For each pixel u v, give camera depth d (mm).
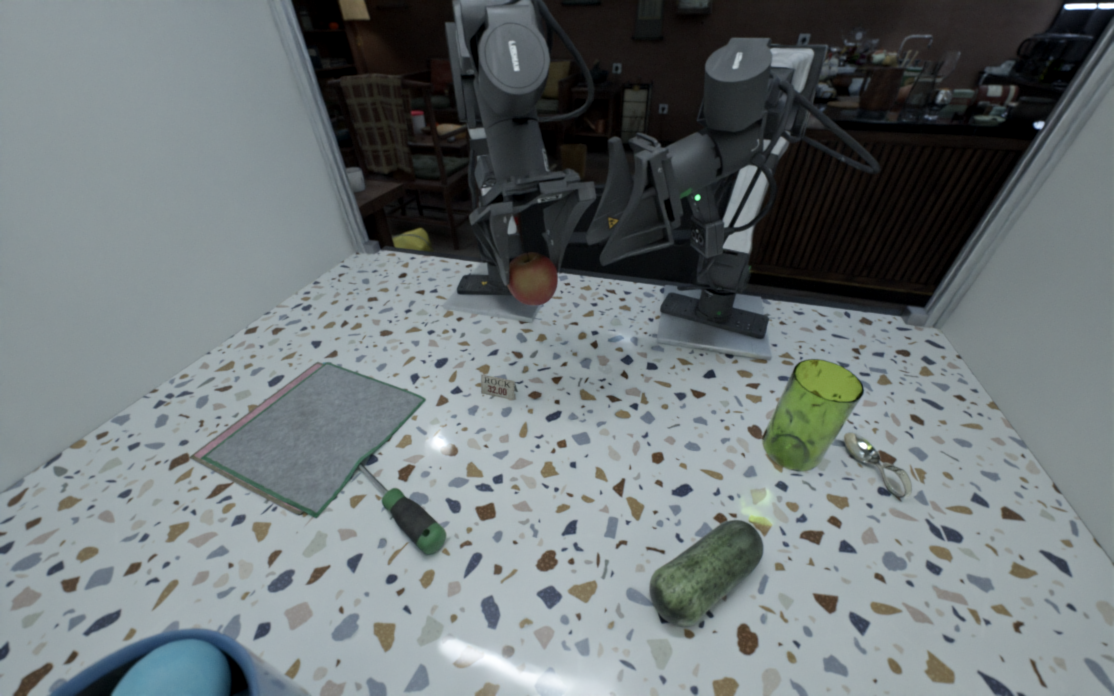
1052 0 3195
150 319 671
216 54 702
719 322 783
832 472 550
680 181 435
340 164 958
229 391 685
